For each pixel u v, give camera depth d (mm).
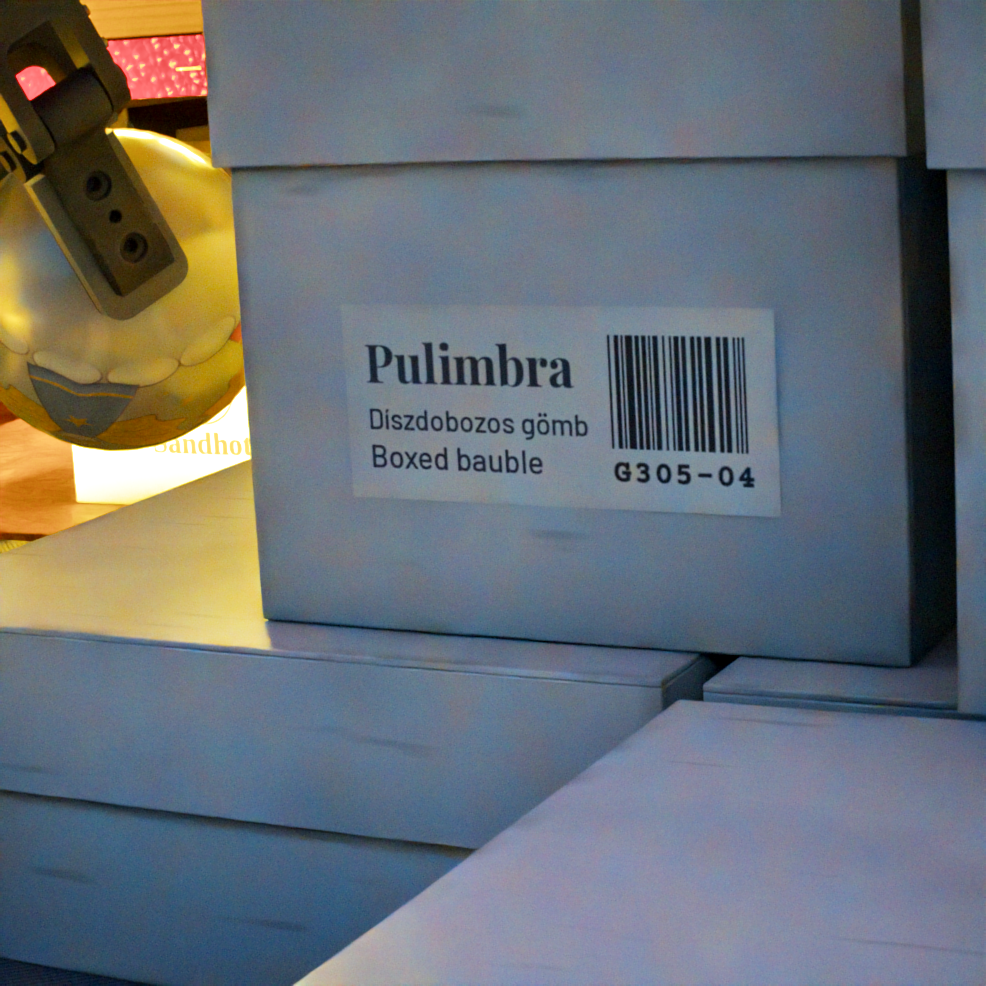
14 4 487
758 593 360
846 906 264
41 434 1183
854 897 267
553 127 357
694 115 347
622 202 357
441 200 370
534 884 277
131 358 550
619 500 366
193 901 403
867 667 354
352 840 386
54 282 545
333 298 381
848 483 350
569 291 363
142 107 3524
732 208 349
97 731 401
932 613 360
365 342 380
